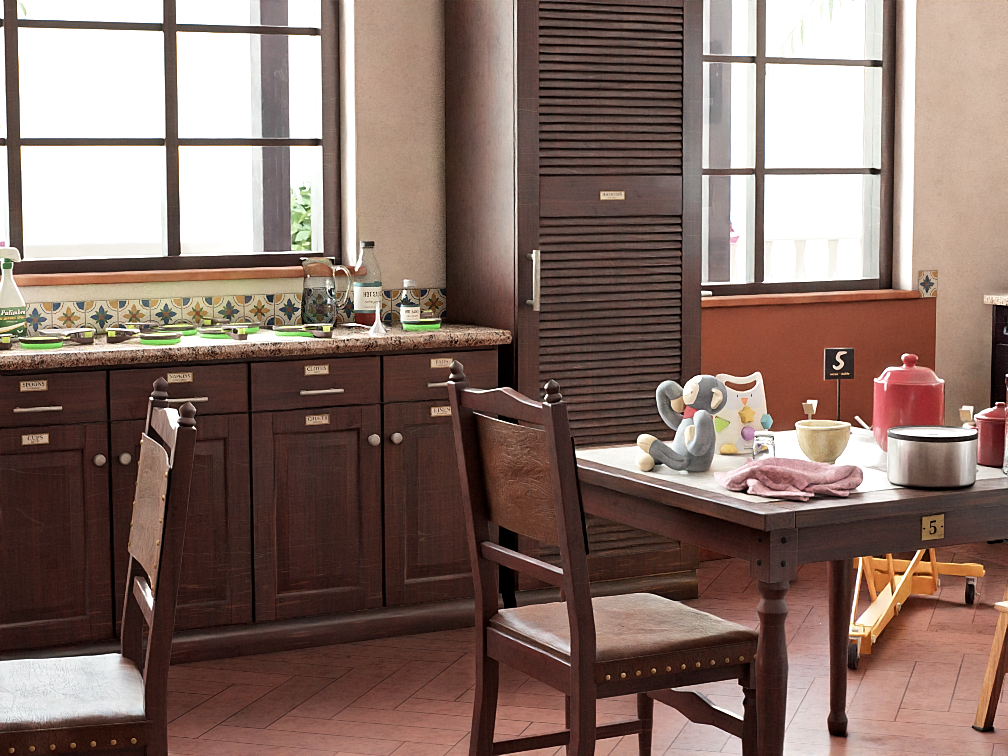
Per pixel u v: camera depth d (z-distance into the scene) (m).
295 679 5.318
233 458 5.497
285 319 6.067
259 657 5.558
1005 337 7.050
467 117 6.103
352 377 5.647
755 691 3.895
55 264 5.825
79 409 5.274
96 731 3.299
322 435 5.627
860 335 7.141
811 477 3.797
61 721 3.292
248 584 5.553
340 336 5.673
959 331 7.364
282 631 5.625
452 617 5.884
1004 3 7.324
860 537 3.787
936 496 3.795
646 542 6.183
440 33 6.232
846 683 4.769
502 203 5.929
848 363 4.672
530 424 5.941
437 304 6.311
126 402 5.334
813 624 5.934
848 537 3.773
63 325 5.737
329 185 6.218
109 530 5.345
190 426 3.305
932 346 7.308
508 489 3.895
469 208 6.123
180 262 6.008
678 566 6.246
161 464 3.511
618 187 6.012
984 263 7.392
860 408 7.172
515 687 5.230
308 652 5.615
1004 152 7.390
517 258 5.868
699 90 6.119
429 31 6.213
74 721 3.295
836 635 4.743
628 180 6.027
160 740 3.338
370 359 5.669
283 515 5.589
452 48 6.169
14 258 5.529
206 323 5.883
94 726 3.294
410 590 5.799
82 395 5.274
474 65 6.043
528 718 4.935
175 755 4.628
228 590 5.530
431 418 5.780
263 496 5.550
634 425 6.130
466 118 6.109
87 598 5.336
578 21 5.903
